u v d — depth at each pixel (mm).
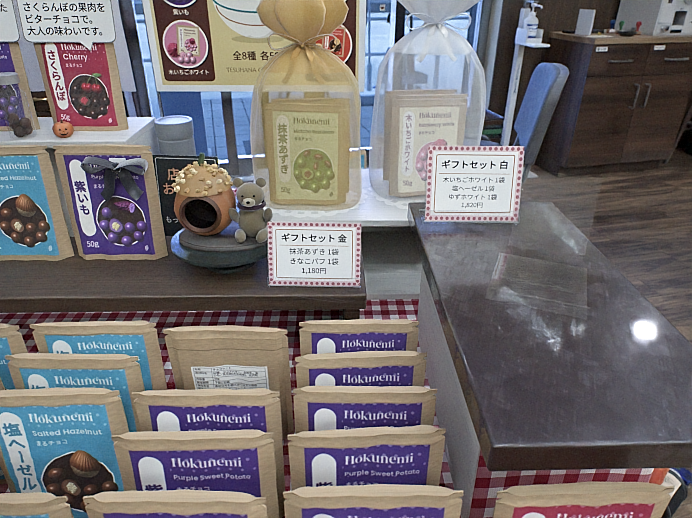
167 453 310
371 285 677
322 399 344
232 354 412
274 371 420
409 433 313
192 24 744
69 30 621
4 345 408
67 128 635
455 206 482
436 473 331
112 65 644
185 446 307
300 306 497
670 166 3356
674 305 1913
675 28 2890
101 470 364
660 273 2123
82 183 518
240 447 309
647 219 2605
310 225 479
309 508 277
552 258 435
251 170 3093
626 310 367
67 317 624
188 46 758
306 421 354
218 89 788
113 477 369
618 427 271
